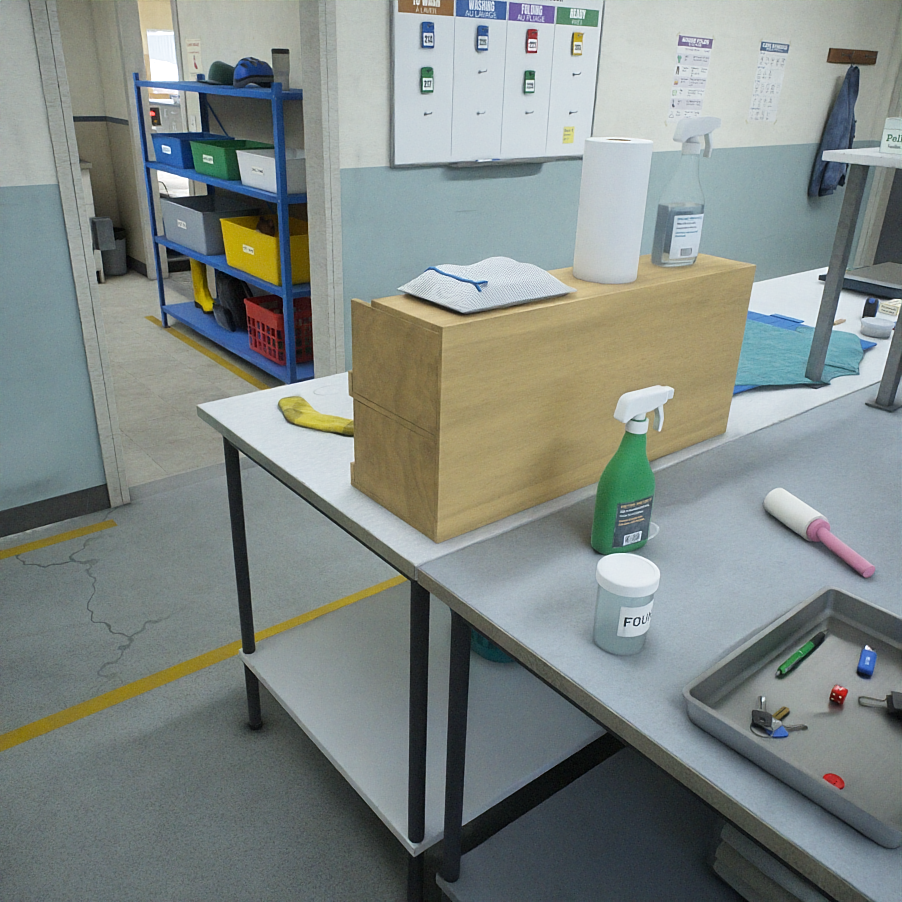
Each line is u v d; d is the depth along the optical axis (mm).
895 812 855
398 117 3417
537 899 1485
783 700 1003
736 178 5027
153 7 17254
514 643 1107
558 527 1376
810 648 1086
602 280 1429
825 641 1111
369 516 1391
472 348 1217
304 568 2879
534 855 1568
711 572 1264
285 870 1802
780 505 1392
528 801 1990
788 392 1996
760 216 5326
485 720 1888
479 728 1865
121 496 3236
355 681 1995
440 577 1231
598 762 2109
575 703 1101
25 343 2836
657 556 1302
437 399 1219
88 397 3034
